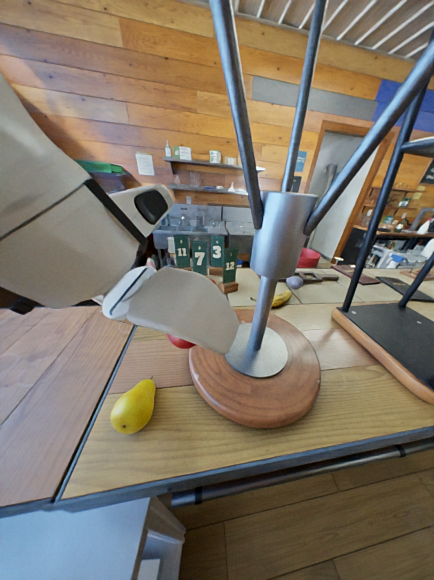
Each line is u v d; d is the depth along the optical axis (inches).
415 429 13.39
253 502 35.72
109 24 73.20
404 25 74.74
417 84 5.74
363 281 34.86
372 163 122.37
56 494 9.49
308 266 42.62
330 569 29.99
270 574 29.19
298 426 12.89
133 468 10.38
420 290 34.39
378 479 40.06
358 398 15.02
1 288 38.69
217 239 30.11
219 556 30.24
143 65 80.52
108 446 11.13
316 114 99.78
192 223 120.76
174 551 27.15
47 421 11.99
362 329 20.68
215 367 15.05
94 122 88.04
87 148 92.84
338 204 153.52
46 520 11.25
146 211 5.34
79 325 19.71
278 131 101.39
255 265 11.48
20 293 3.96
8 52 73.13
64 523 11.20
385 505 36.74
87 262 3.97
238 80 6.53
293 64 87.64
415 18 71.45
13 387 13.67
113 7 71.16
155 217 5.68
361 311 23.87
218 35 5.95
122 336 18.84
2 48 72.39
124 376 15.10
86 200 3.83
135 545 10.73
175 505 29.42
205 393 13.22
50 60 75.84
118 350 17.29
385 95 99.90
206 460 10.92
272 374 14.64
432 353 18.19
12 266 3.34
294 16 75.91
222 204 118.22
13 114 3.01
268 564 29.95
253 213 9.67
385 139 112.71
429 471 41.94
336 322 23.73
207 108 91.58
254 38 81.17
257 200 9.18
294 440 12.14
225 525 33.04
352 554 31.41
